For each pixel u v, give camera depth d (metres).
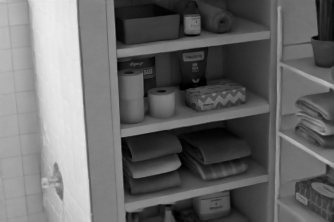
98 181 2.913
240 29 3.070
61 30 2.950
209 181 3.179
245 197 3.557
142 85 2.944
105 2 2.726
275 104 3.141
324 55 2.472
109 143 2.886
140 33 2.861
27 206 3.797
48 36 3.178
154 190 3.079
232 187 3.176
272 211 3.295
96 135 2.855
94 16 2.719
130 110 2.934
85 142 2.848
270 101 3.127
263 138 3.302
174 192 3.083
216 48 3.489
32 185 3.775
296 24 2.905
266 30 3.037
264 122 3.272
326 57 2.473
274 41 3.052
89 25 2.721
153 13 3.150
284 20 2.985
